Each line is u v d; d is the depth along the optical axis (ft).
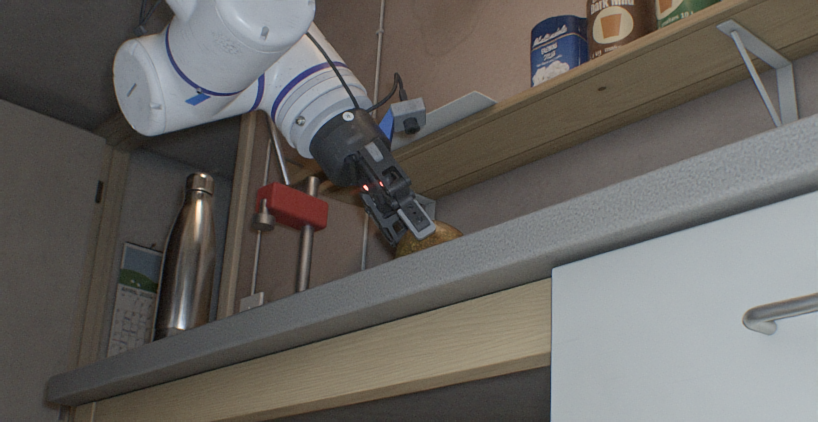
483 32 6.256
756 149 2.114
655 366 2.240
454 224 5.952
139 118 3.339
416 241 3.275
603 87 4.766
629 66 4.575
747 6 4.078
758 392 2.025
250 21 2.876
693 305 2.208
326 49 3.563
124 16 8.904
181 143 11.295
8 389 9.370
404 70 6.800
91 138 10.624
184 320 4.221
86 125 10.976
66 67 9.797
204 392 3.887
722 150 2.182
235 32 2.891
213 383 3.853
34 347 9.652
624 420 2.262
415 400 4.237
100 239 10.539
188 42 3.052
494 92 6.012
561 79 4.760
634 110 4.958
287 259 7.260
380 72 7.018
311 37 3.370
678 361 2.197
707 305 2.180
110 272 10.586
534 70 5.188
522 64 5.888
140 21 3.290
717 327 2.144
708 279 2.197
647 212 2.296
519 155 5.497
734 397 2.064
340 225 6.862
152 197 11.419
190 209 4.435
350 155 3.425
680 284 2.251
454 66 6.386
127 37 9.235
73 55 9.575
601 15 4.822
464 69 6.298
